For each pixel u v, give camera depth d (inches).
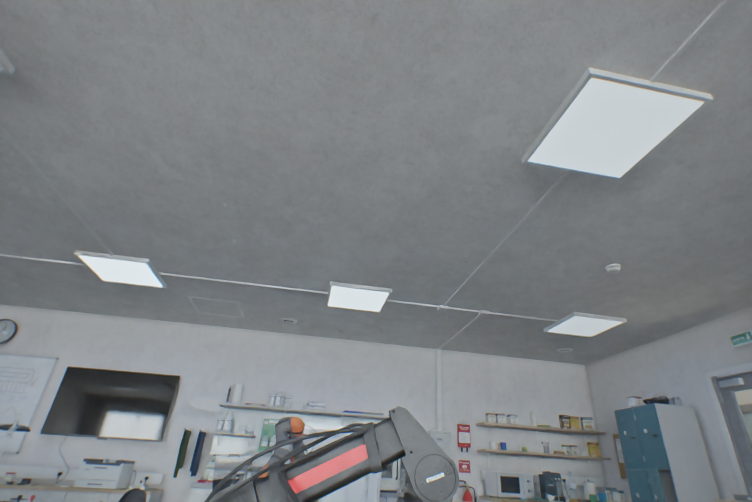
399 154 89.80
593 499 187.07
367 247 127.97
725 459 154.06
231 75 73.72
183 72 73.67
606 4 59.28
